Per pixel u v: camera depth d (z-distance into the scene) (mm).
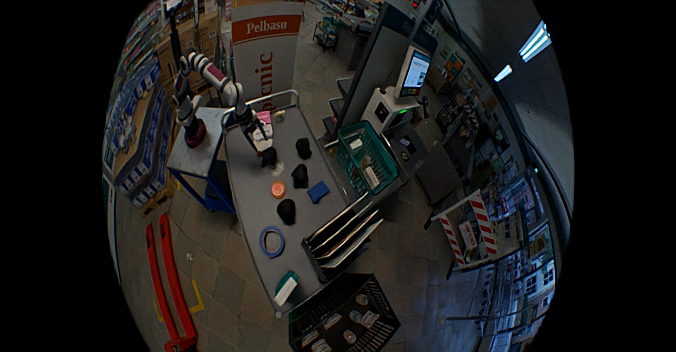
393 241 1739
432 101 4509
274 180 699
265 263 534
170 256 667
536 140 1541
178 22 854
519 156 3413
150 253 477
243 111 445
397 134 1178
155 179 721
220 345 617
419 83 1014
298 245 617
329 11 4638
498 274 2184
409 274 1609
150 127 556
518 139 3318
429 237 1958
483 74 4322
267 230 573
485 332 1238
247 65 631
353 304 904
